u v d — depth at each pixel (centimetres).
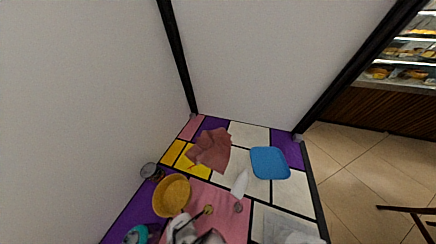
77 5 20.8
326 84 40.3
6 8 14.7
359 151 132.4
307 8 28.6
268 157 53.0
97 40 24.7
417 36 206.6
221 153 55.9
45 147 21.0
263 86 49.1
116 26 27.4
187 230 24.7
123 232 36.5
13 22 15.4
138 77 36.0
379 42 26.4
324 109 43.9
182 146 60.4
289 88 45.9
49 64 19.4
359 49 30.5
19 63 16.7
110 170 33.9
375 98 121.2
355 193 102.2
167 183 44.2
